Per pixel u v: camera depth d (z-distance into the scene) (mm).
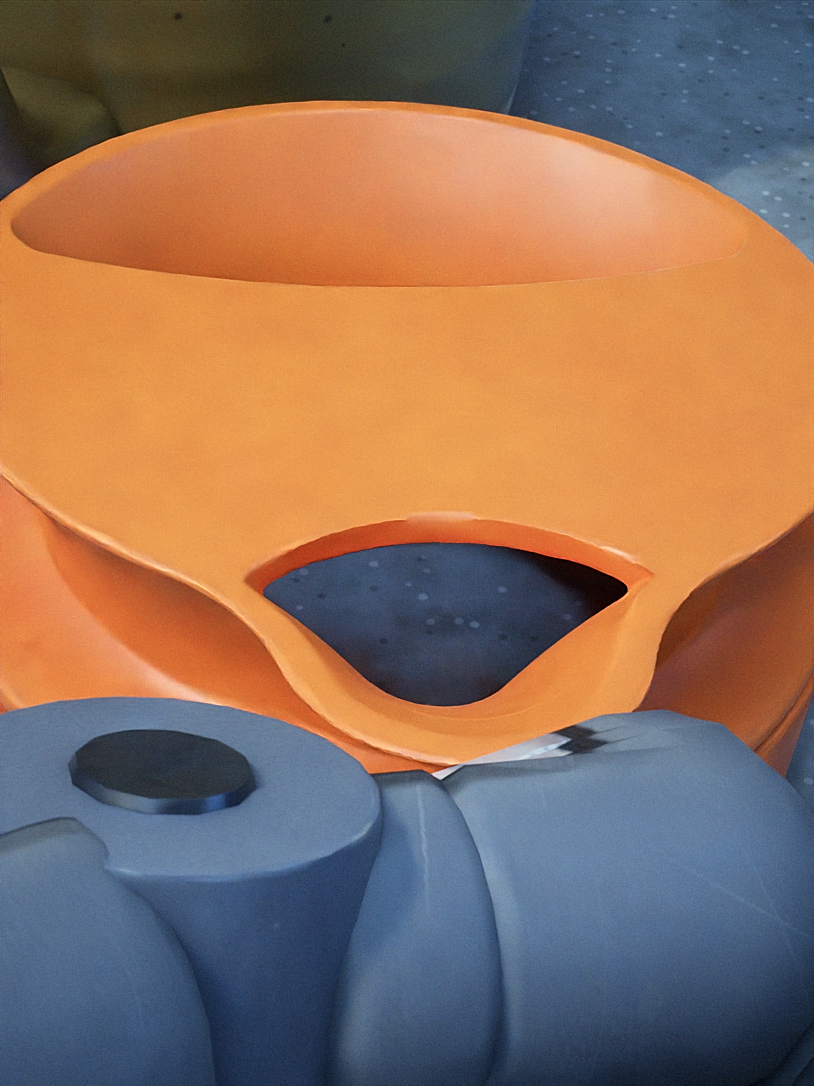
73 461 175
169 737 96
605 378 187
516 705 164
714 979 98
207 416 180
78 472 174
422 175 217
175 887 86
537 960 94
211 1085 86
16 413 179
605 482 177
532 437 181
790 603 198
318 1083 92
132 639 185
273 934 88
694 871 98
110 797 91
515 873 95
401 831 94
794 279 200
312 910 89
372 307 193
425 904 93
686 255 209
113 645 187
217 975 88
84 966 83
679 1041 98
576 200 215
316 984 90
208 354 186
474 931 93
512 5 257
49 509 171
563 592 228
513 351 189
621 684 160
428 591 227
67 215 204
